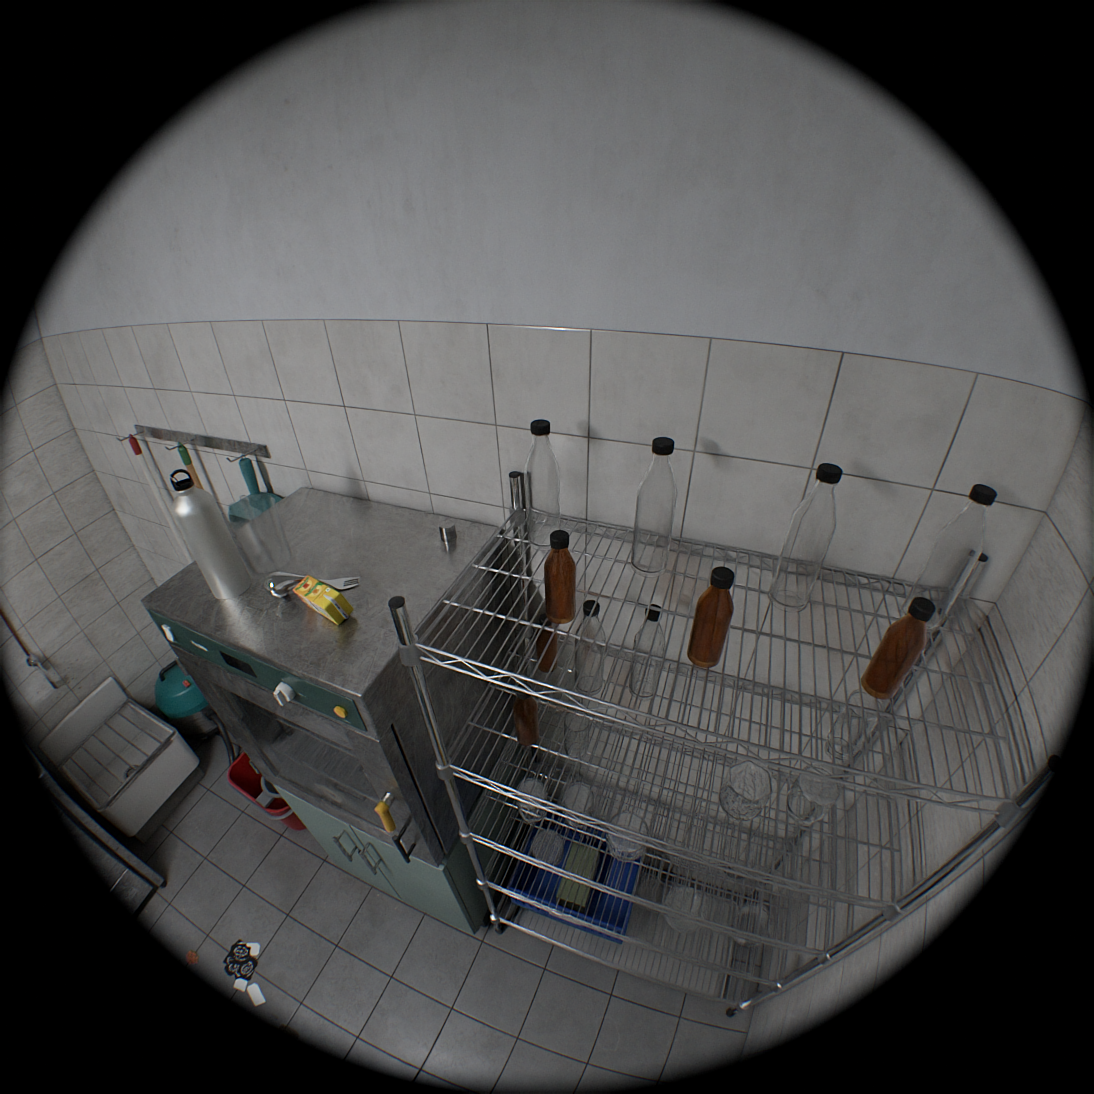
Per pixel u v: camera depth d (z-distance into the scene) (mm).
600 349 835
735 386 785
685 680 1115
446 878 1246
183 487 827
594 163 679
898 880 866
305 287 984
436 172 764
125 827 1755
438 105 701
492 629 1218
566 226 745
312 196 862
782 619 999
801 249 644
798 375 738
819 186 592
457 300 882
